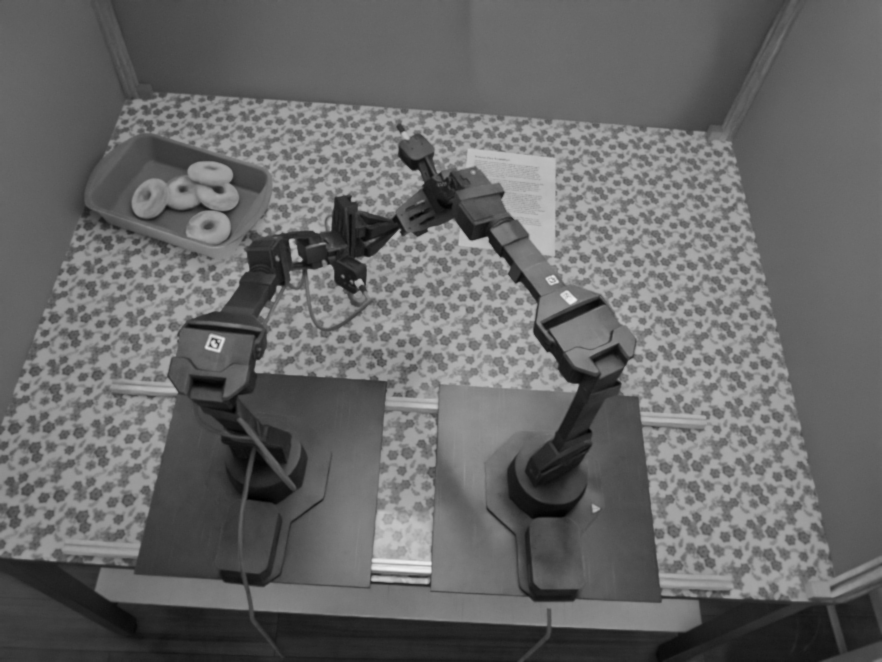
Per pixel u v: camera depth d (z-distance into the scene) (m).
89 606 1.600
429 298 1.503
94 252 1.515
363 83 1.731
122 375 1.371
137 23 1.610
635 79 1.690
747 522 1.291
